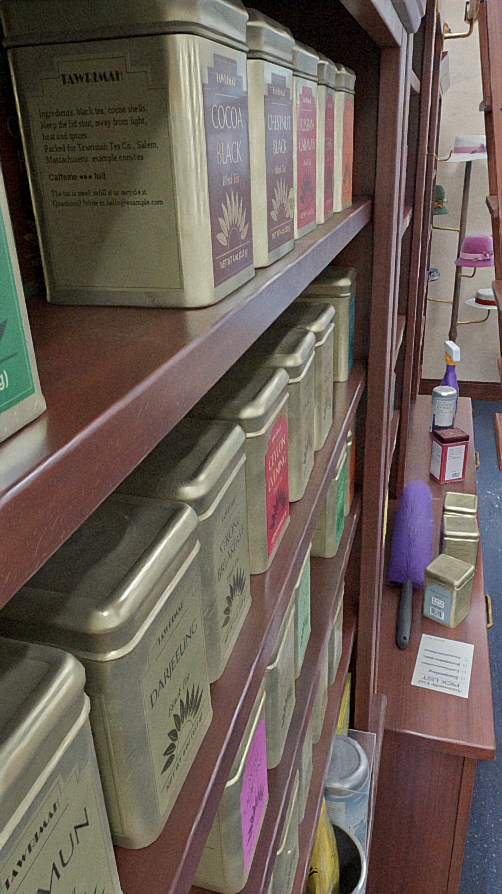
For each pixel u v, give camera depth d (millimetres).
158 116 216
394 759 1060
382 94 597
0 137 245
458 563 1231
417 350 2208
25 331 141
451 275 4305
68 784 173
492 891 1619
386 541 1493
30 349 144
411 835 1121
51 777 165
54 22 213
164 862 230
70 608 195
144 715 216
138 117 218
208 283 240
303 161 391
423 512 1441
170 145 219
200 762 267
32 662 175
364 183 666
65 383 170
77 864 182
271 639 344
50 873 169
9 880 151
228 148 246
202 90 217
